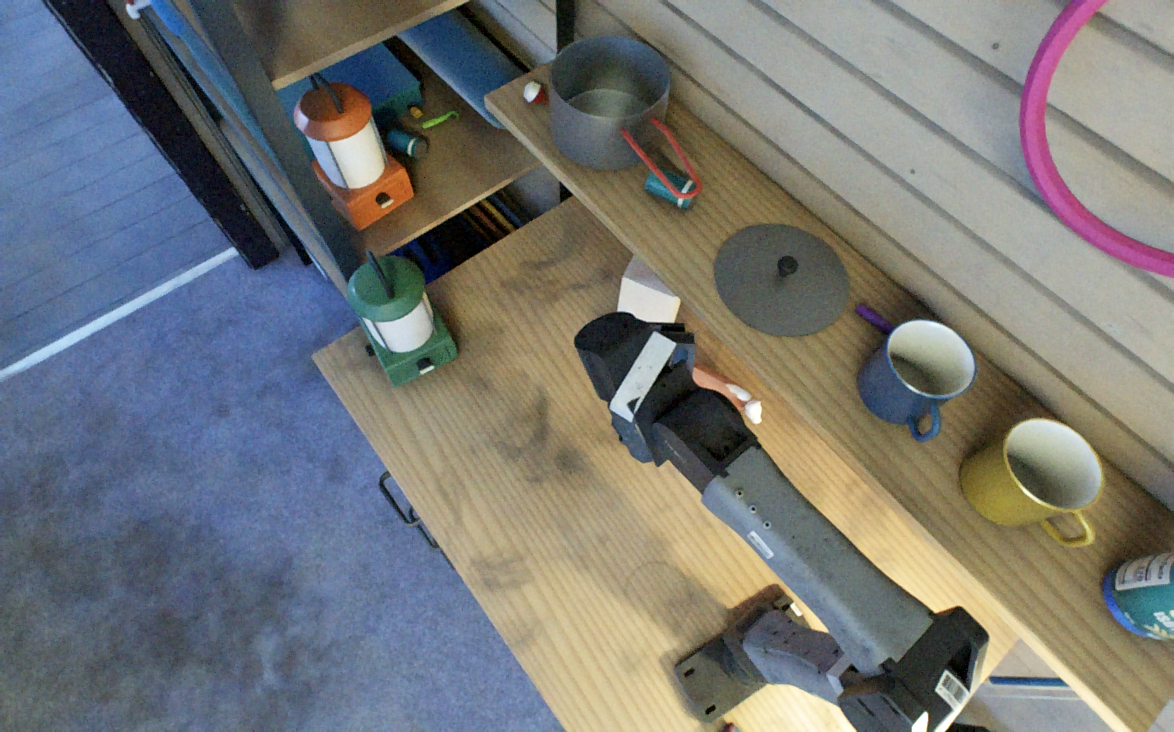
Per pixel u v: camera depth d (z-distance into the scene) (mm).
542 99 840
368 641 1625
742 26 705
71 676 1580
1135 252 447
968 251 639
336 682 1581
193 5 589
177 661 1598
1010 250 597
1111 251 458
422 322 928
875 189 686
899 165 642
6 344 1994
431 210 1046
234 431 1874
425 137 1119
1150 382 567
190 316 2048
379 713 1553
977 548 596
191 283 2105
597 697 818
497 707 1562
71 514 1759
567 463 958
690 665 826
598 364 548
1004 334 662
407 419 986
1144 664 553
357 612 1656
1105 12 440
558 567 890
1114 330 561
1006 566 589
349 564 1709
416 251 1299
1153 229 495
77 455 1835
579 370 1028
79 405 1905
